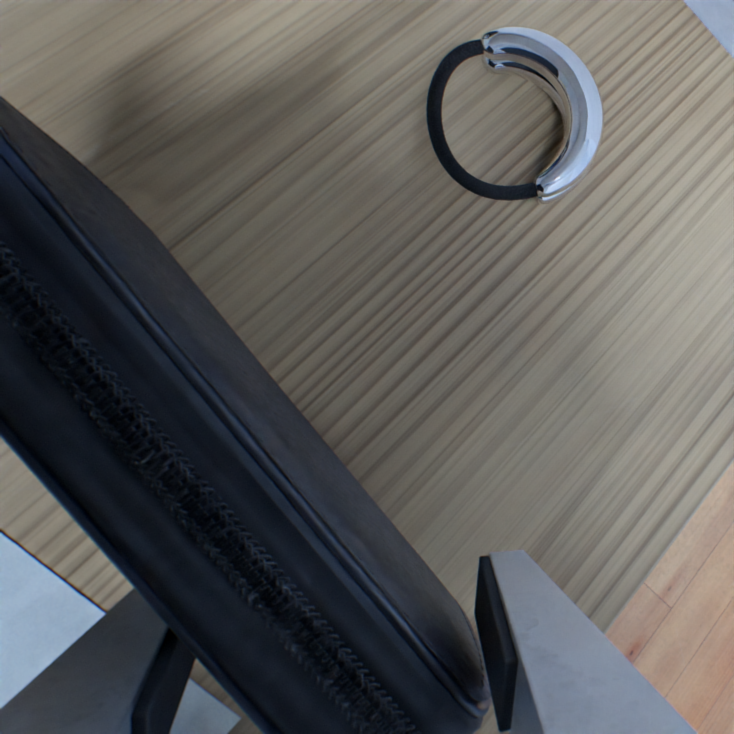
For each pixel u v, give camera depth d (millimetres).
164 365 104
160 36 197
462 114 226
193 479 102
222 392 110
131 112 192
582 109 215
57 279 101
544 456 221
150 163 192
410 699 110
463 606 205
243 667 102
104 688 93
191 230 193
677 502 235
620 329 236
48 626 169
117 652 100
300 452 122
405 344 210
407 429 207
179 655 107
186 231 193
